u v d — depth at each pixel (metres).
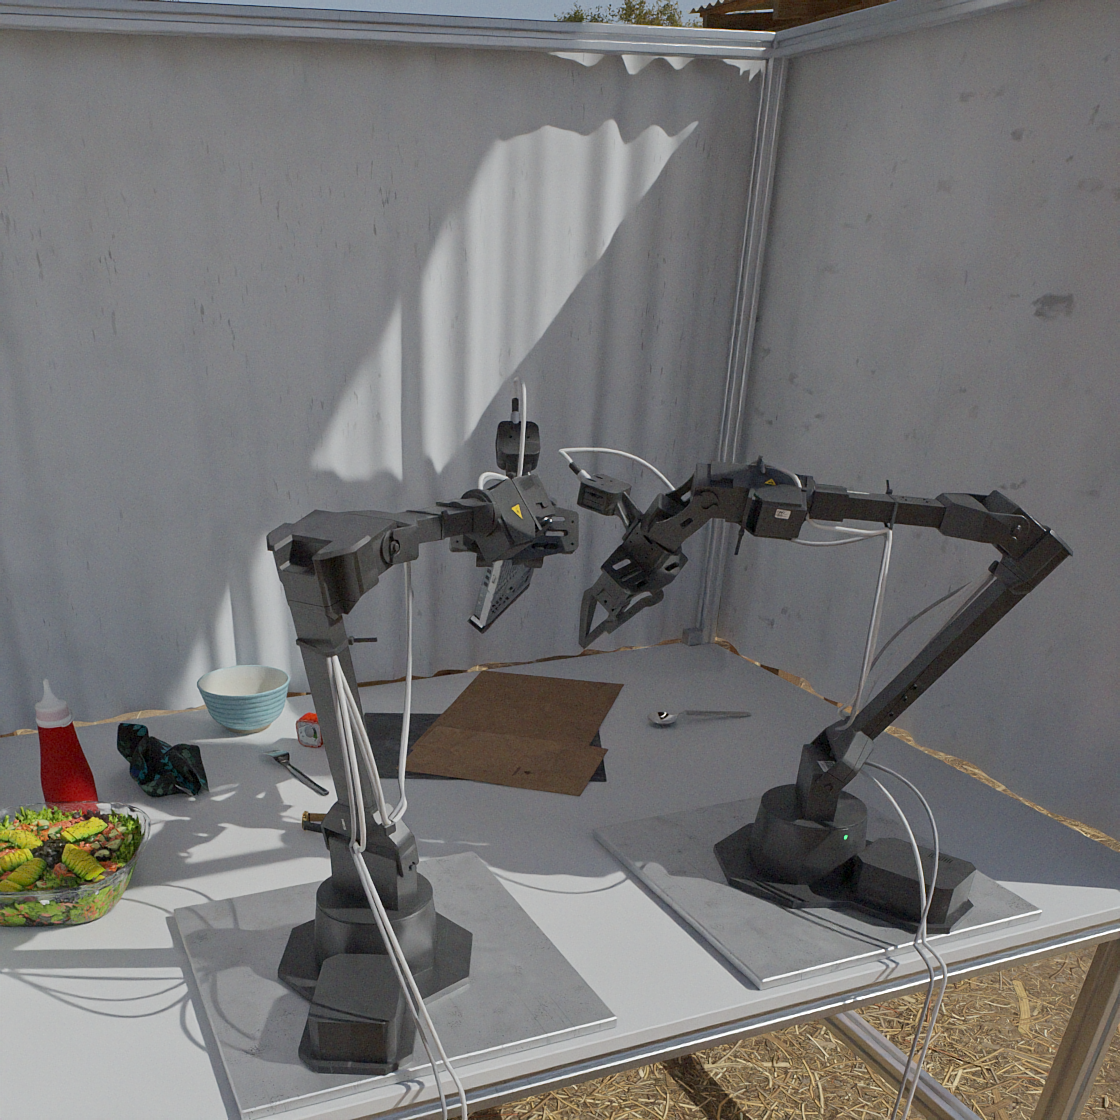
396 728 1.761
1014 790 1.530
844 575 1.764
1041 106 1.292
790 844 1.262
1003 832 1.433
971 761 1.620
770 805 1.290
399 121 1.538
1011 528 1.054
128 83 1.408
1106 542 1.330
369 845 1.090
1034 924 1.241
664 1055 1.132
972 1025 2.255
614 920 1.259
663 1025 1.093
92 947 1.224
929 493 1.557
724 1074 2.133
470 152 1.580
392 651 1.933
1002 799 1.517
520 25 1.486
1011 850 1.391
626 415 1.863
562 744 1.690
